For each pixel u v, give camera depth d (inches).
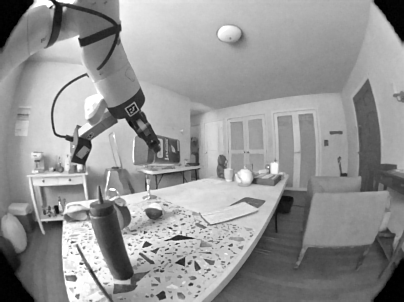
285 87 97.56
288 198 78.32
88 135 7.35
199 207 24.41
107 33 3.87
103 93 6.30
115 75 5.91
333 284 12.31
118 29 4.14
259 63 70.73
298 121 111.00
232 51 62.18
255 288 23.66
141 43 51.09
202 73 87.27
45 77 33.02
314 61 54.16
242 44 55.45
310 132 104.04
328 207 23.70
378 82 19.61
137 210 21.24
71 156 6.55
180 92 118.88
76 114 55.16
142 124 8.68
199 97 132.52
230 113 160.31
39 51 19.16
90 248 8.70
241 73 85.29
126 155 82.86
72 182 43.40
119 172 74.39
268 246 43.33
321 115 95.19
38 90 31.11
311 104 100.98
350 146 71.82
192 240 13.83
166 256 10.63
